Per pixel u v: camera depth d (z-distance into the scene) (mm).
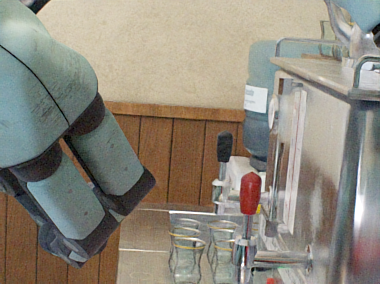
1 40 345
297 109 1176
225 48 2638
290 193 1185
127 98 2639
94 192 436
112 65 2617
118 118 2647
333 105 962
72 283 2726
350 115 898
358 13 803
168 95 2648
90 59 2608
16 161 361
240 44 2640
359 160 896
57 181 381
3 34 346
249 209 995
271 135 1399
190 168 2694
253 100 2408
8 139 354
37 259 2703
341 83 928
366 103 898
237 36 2634
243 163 2528
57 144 377
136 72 2627
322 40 1423
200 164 2695
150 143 2669
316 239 1001
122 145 407
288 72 1320
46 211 395
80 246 411
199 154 2689
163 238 1927
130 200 426
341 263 918
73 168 388
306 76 1101
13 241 2686
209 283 1630
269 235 1181
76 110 367
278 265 1010
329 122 977
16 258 2696
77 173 391
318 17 2646
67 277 2722
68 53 369
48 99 352
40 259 2704
